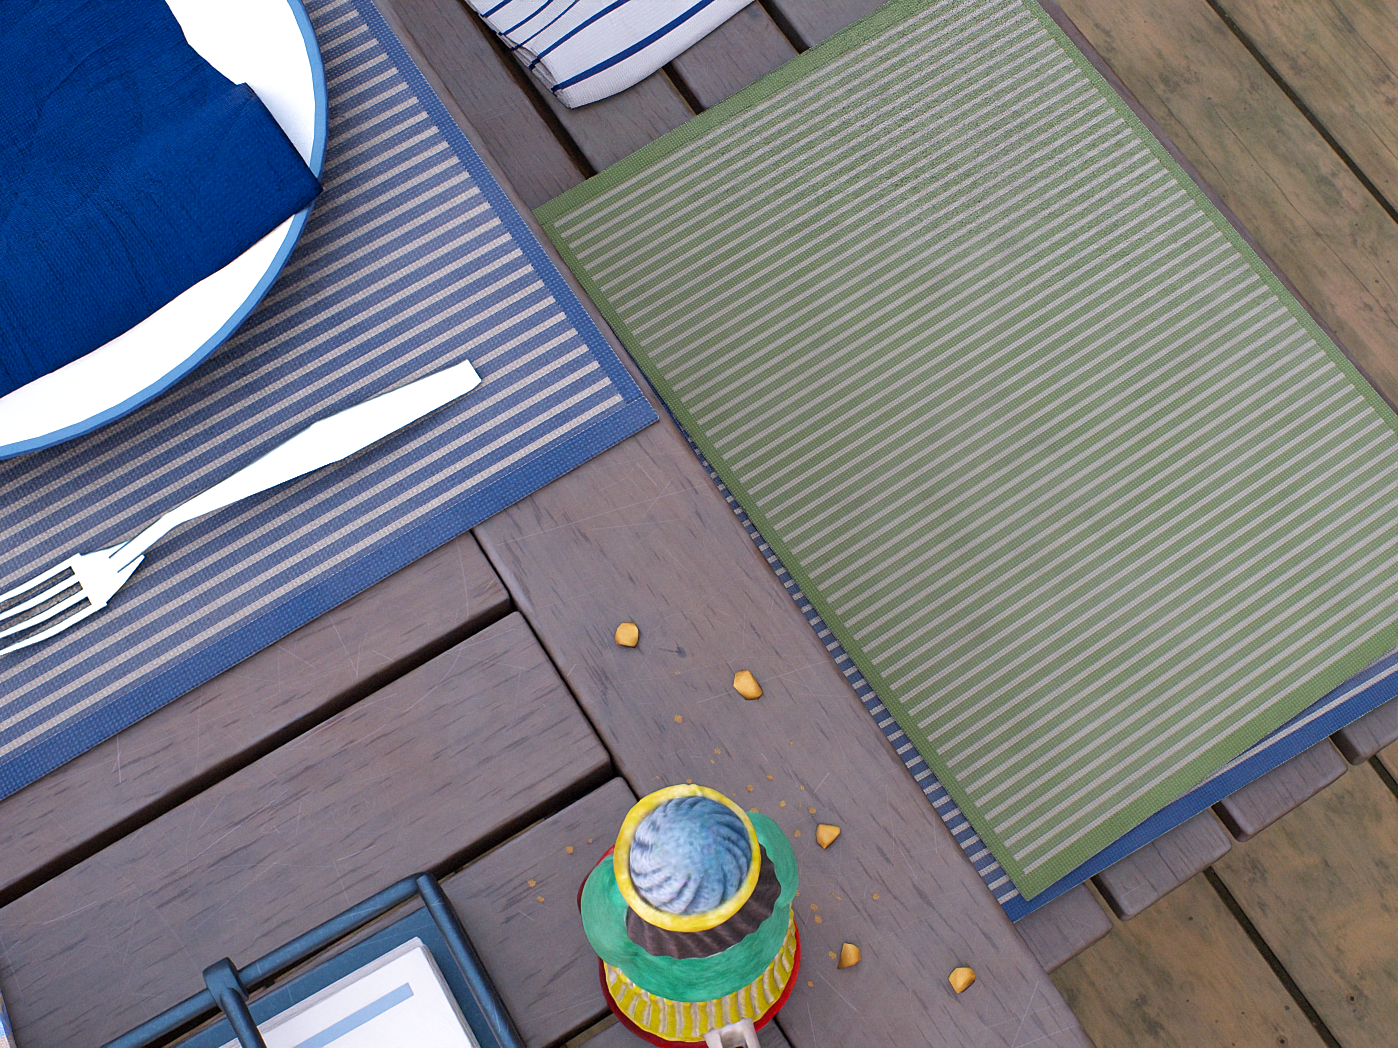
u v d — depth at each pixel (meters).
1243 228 1.046
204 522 0.670
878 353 1.009
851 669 0.950
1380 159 1.583
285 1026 0.575
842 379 1.003
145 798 0.639
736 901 0.462
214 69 0.724
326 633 0.659
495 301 0.701
